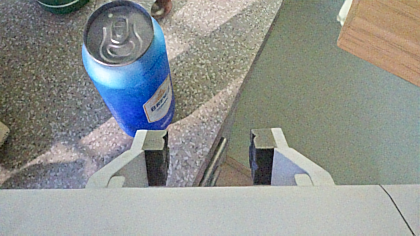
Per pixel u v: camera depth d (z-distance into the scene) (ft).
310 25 1.557
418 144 1.807
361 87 1.699
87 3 1.240
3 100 1.068
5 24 1.192
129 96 0.742
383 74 1.547
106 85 0.706
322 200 0.285
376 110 1.776
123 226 0.263
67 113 1.054
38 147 1.005
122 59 0.686
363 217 0.268
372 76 1.596
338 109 1.958
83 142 1.015
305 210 0.275
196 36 1.189
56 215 0.274
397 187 0.301
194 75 1.122
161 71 0.759
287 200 0.285
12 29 1.183
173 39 1.181
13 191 0.305
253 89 2.324
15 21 1.198
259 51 1.211
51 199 0.291
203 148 1.016
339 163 2.487
